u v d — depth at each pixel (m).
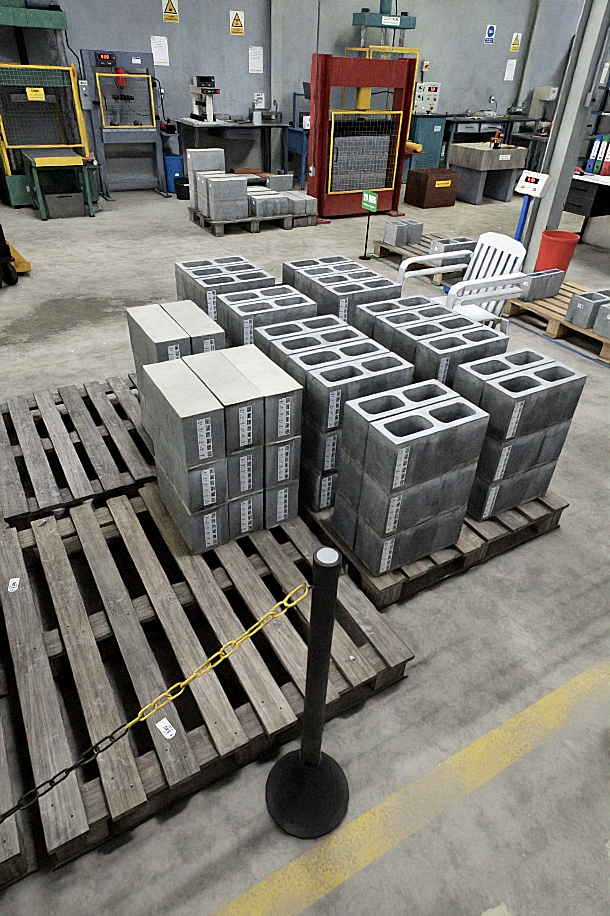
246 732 1.572
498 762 1.658
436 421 1.826
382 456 1.785
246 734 1.567
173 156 7.904
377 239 6.398
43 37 6.689
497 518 2.329
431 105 9.226
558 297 4.588
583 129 4.569
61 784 1.425
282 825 1.486
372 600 2.065
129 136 7.237
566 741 1.720
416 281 5.239
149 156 7.877
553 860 1.463
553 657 1.961
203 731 1.569
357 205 7.115
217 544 2.114
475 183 8.024
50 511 2.464
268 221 6.863
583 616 2.113
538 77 10.456
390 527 1.909
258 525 2.187
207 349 2.302
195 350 2.279
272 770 1.592
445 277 5.136
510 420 2.029
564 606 2.148
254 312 2.529
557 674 1.907
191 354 2.302
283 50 8.053
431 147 9.339
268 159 8.723
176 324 2.337
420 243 5.777
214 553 2.117
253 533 2.192
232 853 1.445
